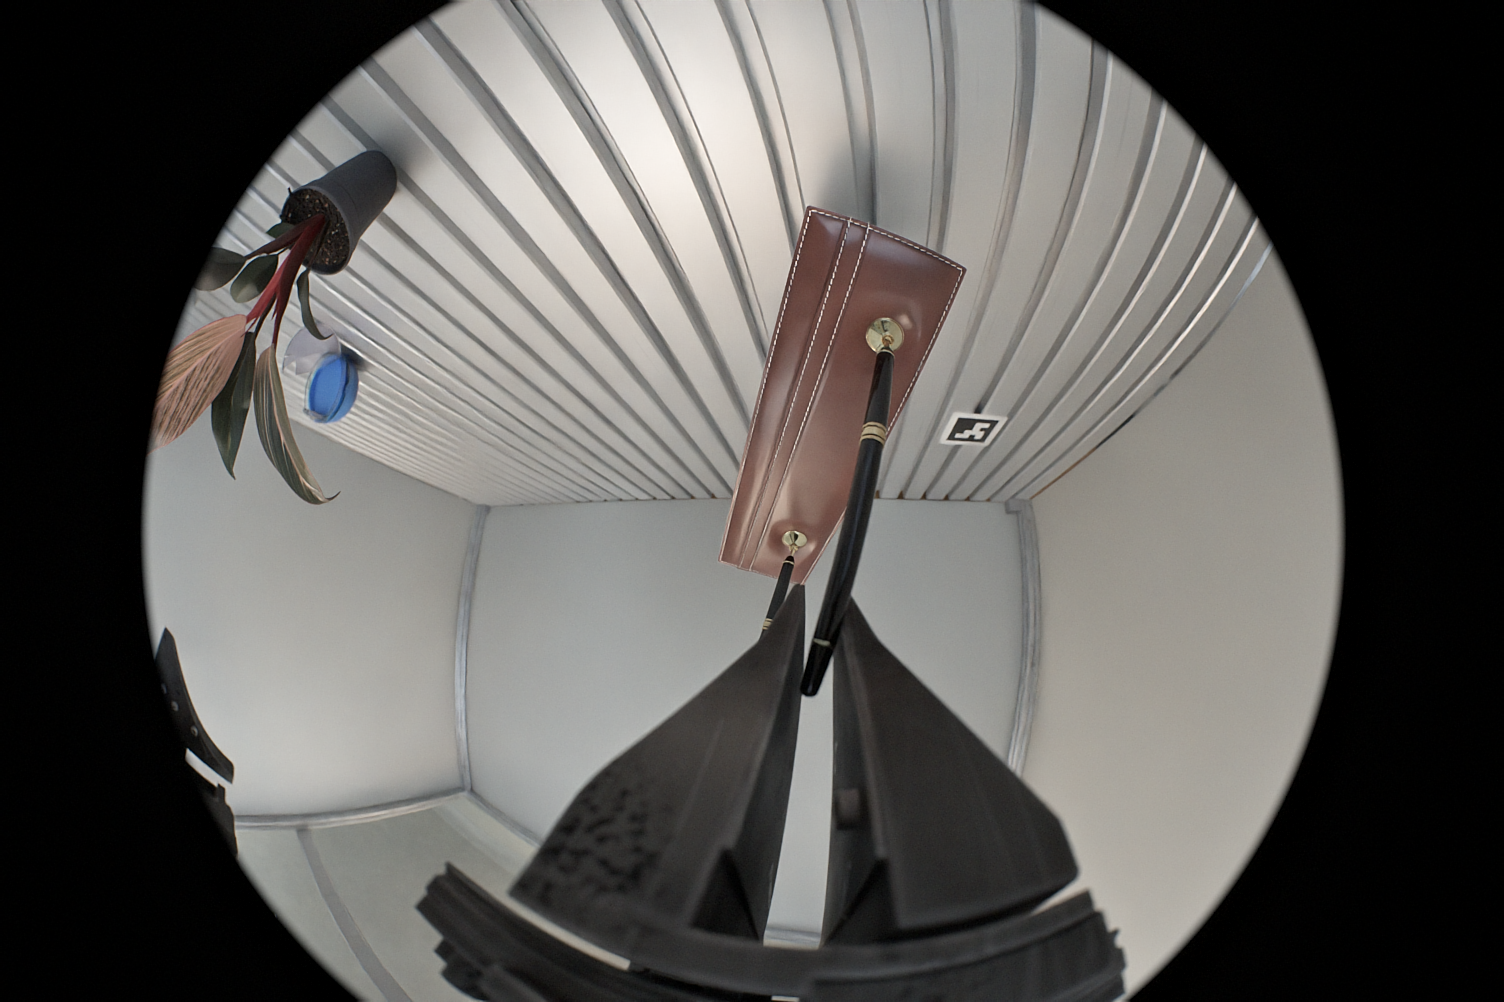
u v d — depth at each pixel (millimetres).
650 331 198
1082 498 251
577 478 463
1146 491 150
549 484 495
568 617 529
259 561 143
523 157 66
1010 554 379
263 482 148
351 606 335
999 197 70
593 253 131
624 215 109
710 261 139
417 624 483
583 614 523
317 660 240
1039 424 221
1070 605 267
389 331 141
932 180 76
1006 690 336
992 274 116
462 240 100
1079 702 215
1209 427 68
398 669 419
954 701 355
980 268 111
